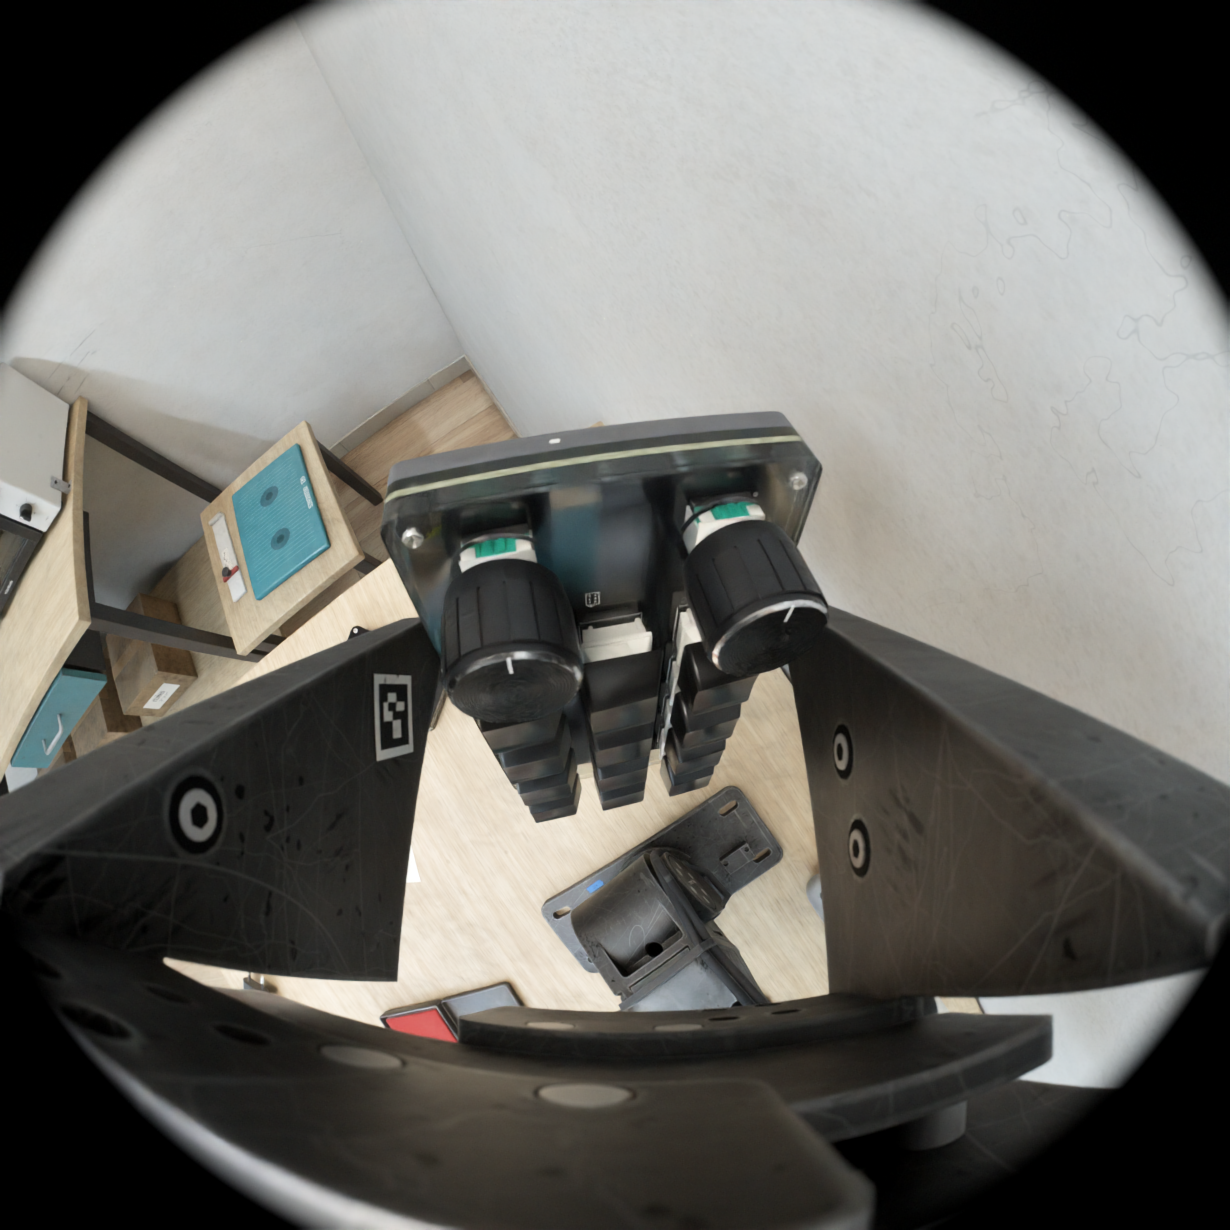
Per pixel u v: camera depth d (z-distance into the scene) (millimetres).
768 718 401
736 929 371
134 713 1078
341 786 68
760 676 407
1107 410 66
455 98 213
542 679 75
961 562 143
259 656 1074
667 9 71
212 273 700
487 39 135
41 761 630
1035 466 94
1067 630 109
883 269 100
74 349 552
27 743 561
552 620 75
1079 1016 153
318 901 57
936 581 162
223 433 1090
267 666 439
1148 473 63
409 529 77
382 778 81
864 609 228
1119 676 94
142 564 1198
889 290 103
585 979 371
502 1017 52
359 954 63
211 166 484
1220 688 58
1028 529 108
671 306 213
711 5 62
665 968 226
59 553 559
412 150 384
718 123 102
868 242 97
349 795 70
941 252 80
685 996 215
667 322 228
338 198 751
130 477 941
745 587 76
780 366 173
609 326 298
